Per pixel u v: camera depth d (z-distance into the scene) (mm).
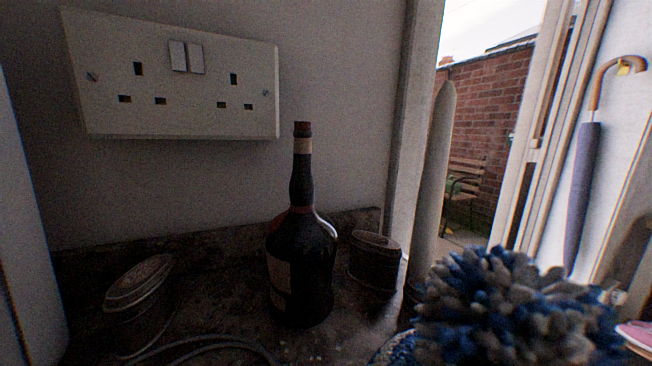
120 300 137
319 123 262
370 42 264
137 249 205
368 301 201
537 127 948
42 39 163
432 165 165
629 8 702
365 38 261
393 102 297
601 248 786
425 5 263
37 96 168
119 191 201
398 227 333
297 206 165
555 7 863
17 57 160
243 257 248
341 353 154
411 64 275
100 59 150
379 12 260
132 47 155
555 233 891
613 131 743
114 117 159
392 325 177
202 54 168
